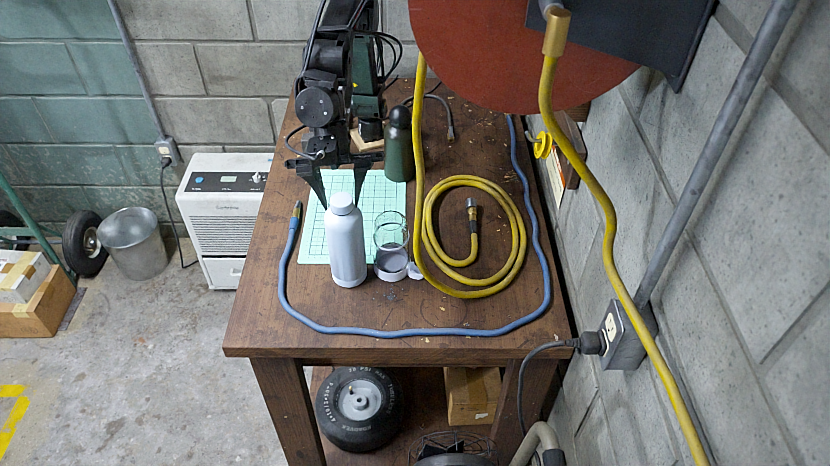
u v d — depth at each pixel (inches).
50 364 79.36
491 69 26.28
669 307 27.62
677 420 26.74
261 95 76.54
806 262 18.09
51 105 77.69
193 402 75.50
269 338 40.75
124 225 90.34
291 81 75.00
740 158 21.72
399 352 40.68
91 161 84.68
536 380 45.04
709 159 21.73
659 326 28.71
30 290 78.86
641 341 27.09
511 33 25.02
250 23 69.32
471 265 45.70
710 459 23.81
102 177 86.91
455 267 45.54
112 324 84.11
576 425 42.67
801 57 18.37
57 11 68.20
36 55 72.30
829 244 17.11
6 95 76.75
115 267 91.85
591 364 39.53
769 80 20.27
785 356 19.11
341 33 36.33
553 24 21.73
